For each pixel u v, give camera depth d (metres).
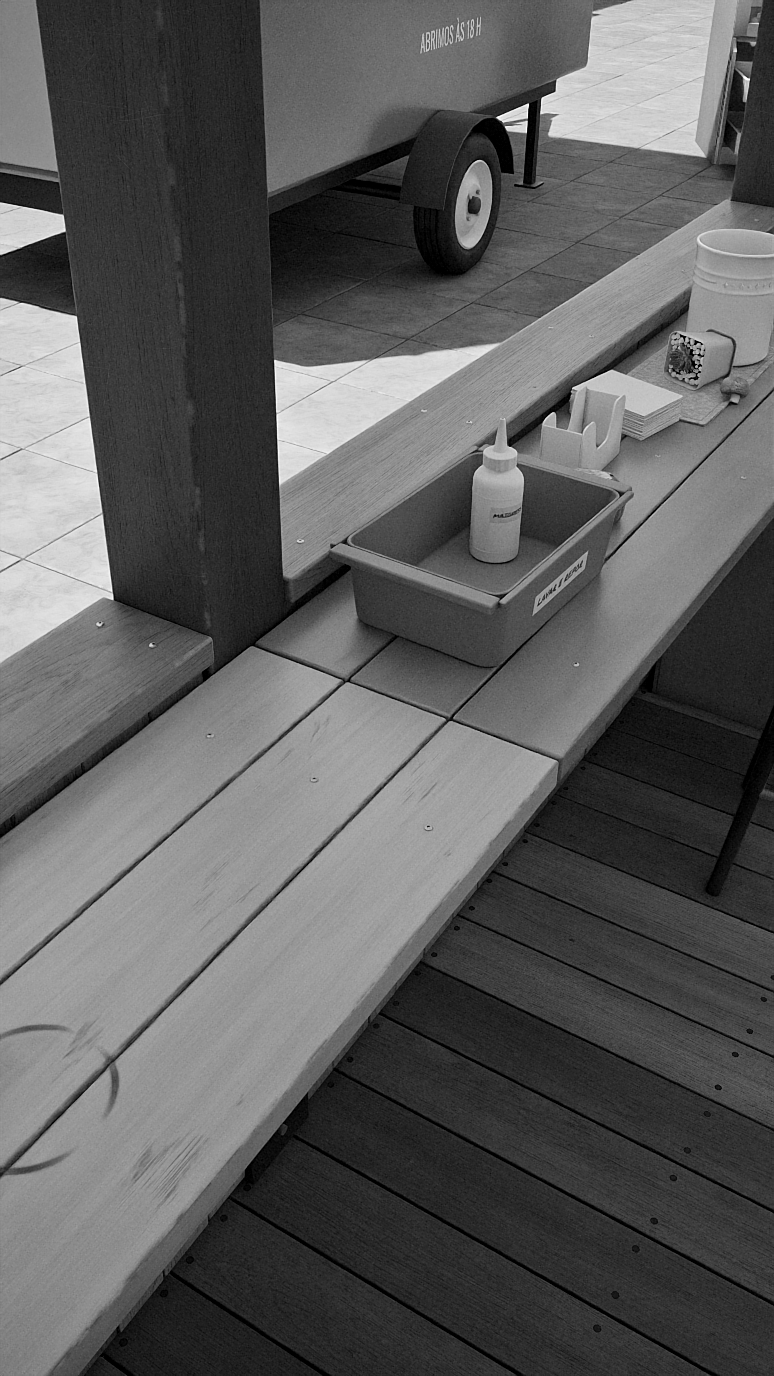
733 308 2.085
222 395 1.263
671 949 2.356
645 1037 2.189
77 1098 0.955
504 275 5.565
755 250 2.153
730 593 2.777
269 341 1.301
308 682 1.390
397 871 1.151
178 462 1.272
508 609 1.368
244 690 1.377
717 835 2.614
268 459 1.367
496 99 5.732
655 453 1.879
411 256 5.773
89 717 1.250
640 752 2.834
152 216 1.137
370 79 4.763
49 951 1.067
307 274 5.538
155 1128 0.929
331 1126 2.036
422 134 5.175
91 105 1.113
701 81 9.281
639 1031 2.200
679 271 2.423
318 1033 1.001
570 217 6.322
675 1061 2.149
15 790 1.172
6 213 6.246
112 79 1.087
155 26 1.039
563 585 1.485
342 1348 1.748
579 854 2.570
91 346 1.258
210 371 1.235
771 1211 1.933
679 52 10.284
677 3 12.590
